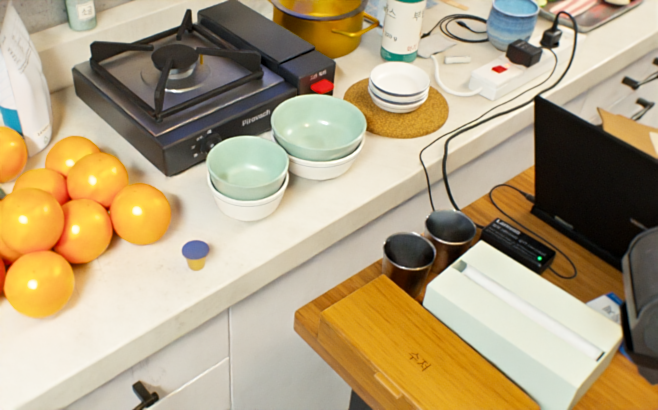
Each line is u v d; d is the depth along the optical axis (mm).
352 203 1061
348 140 1105
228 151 1031
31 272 843
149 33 1329
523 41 1292
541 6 1527
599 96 1512
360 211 1069
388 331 923
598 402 918
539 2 1535
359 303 957
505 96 1281
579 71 1348
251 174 1044
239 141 1031
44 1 1228
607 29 1472
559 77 1304
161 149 1047
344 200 1066
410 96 1179
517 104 1262
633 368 958
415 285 1013
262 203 973
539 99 954
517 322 918
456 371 879
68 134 1177
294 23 1326
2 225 858
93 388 873
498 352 920
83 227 914
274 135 1066
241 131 1130
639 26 1484
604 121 1310
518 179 1249
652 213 934
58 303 861
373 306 954
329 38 1331
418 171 1123
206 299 929
